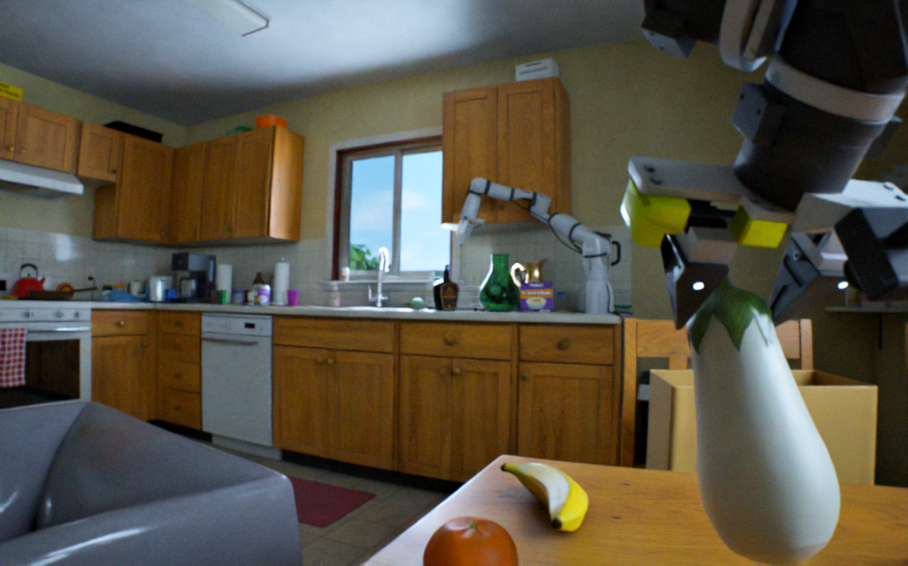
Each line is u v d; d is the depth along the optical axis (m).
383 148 3.426
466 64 3.131
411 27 2.679
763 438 0.243
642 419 2.309
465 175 2.753
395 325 2.580
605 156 2.768
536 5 2.430
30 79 2.986
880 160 2.081
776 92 0.203
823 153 0.198
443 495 2.483
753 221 0.221
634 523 0.435
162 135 3.658
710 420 0.268
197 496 0.528
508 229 2.907
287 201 3.469
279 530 0.600
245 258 3.817
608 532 0.419
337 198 3.511
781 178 0.214
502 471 0.595
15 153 2.677
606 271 2.182
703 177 0.236
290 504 0.622
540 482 0.482
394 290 3.259
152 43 2.714
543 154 2.583
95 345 2.912
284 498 0.614
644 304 2.655
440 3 2.438
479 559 0.297
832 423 0.694
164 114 3.862
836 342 2.254
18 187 2.774
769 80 0.208
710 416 0.268
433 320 2.496
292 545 0.614
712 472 0.259
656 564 0.357
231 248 3.887
